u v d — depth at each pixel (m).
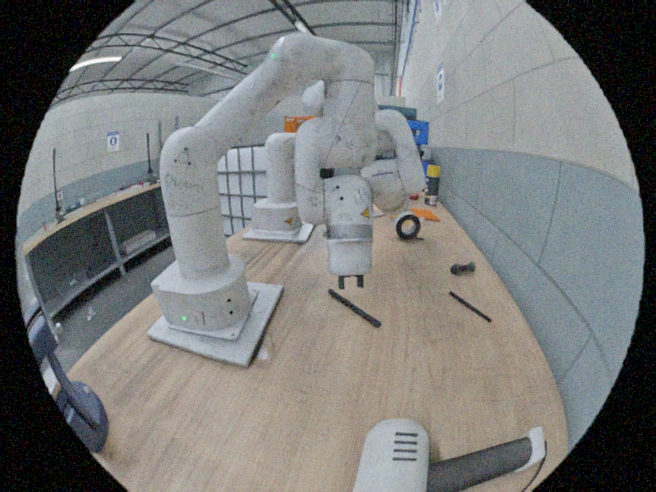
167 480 0.101
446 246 0.643
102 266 1.760
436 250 0.616
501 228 0.491
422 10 1.142
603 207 0.145
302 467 0.157
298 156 0.326
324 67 0.256
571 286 0.217
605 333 0.115
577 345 0.171
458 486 0.096
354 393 0.244
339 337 0.333
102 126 1.528
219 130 0.329
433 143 1.375
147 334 0.292
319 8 3.600
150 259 2.365
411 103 2.627
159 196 2.801
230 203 2.074
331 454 0.172
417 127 1.076
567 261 0.235
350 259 0.364
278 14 3.769
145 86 6.469
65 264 1.345
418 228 0.665
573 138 0.191
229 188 2.024
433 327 0.346
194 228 0.261
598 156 0.137
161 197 2.844
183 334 0.295
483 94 0.531
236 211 2.094
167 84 7.320
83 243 1.616
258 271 0.500
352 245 0.363
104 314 1.373
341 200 0.352
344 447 0.180
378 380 0.261
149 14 1.771
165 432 0.158
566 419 0.121
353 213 0.352
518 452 0.104
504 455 0.108
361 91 0.281
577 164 0.196
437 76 1.104
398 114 0.375
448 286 0.453
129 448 0.113
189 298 0.273
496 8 0.235
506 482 0.090
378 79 6.774
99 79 3.392
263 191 1.894
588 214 0.183
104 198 1.683
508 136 0.427
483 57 0.456
